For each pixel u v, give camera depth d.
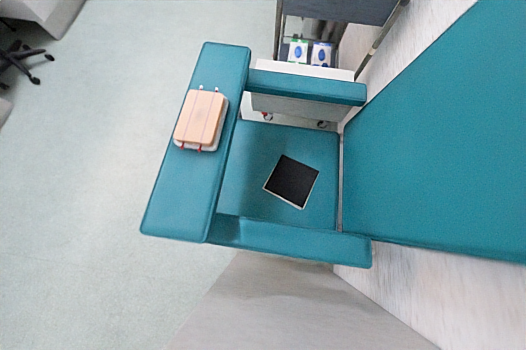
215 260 1.024
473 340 0.315
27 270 0.990
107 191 1.131
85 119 1.284
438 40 0.341
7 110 1.279
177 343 0.267
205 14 1.639
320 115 0.713
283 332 0.335
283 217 0.627
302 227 0.424
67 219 1.076
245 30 1.587
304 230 0.420
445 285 0.374
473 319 0.319
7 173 1.153
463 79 0.281
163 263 1.014
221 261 1.023
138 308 0.947
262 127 0.736
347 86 0.551
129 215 1.090
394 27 0.696
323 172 0.680
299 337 0.328
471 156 0.257
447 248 0.269
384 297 0.539
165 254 1.029
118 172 1.170
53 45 1.489
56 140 1.230
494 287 0.298
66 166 1.175
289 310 0.426
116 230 1.062
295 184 0.660
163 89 1.377
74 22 1.574
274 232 0.417
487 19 0.264
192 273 1.002
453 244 0.261
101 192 1.129
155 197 0.356
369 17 0.622
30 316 0.928
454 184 0.272
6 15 1.356
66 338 0.903
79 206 1.100
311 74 0.671
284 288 0.568
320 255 0.402
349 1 0.588
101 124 1.274
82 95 1.345
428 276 0.413
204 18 1.622
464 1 0.425
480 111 0.255
